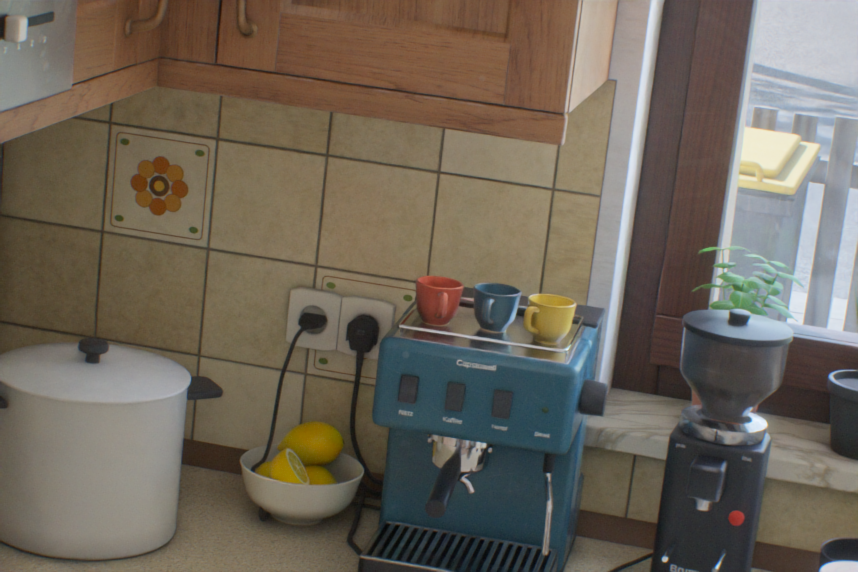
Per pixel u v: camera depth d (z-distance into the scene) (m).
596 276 2.741
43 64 1.750
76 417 2.480
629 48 2.665
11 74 1.689
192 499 2.772
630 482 2.788
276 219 2.812
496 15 2.361
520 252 2.748
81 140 2.848
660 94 2.810
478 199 2.744
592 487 2.798
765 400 2.872
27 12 1.701
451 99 2.390
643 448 2.726
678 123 2.814
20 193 2.885
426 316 2.524
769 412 2.874
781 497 2.744
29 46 1.716
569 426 2.442
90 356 2.574
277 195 2.804
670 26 2.787
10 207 2.893
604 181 2.710
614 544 2.781
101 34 2.259
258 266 2.832
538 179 2.721
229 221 2.827
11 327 2.933
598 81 2.585
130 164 2.841
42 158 2.867
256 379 2.869
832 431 2.736
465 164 2.738
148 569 2.529
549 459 2.527
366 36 2.393
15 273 2.913
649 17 2.652
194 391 2.624
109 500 2.516
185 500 2.766
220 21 2.428
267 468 2.718
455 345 2.455
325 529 2.720
